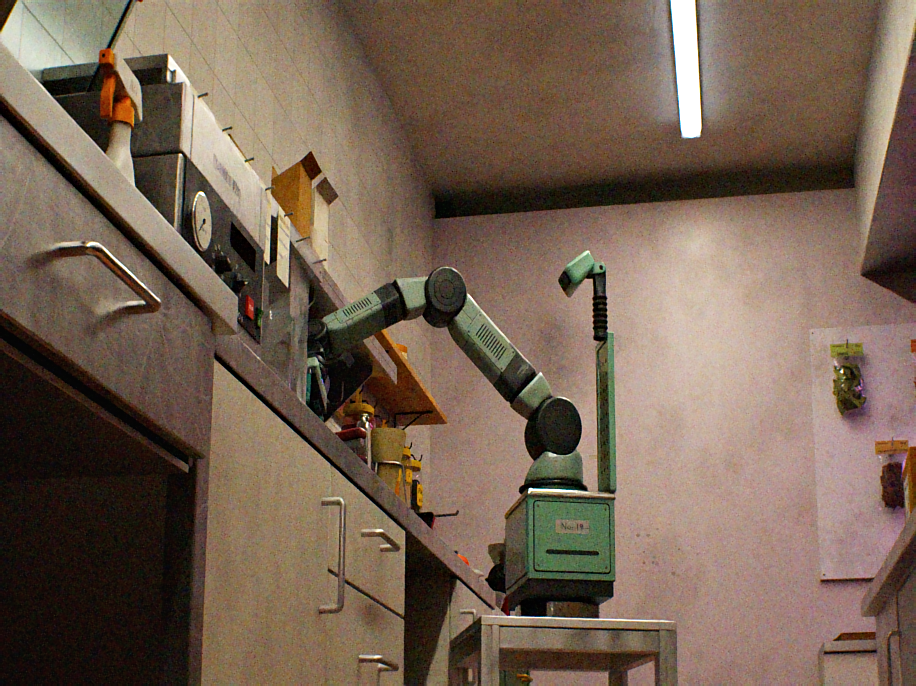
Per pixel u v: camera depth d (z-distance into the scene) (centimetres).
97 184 132.6
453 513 550.4
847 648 486.1
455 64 490.0
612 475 307.2
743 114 522.1
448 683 327.1
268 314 342.0
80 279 129.6
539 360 564.4
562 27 466.5
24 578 174.9
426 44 477.5
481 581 363.9
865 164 512.2
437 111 522.6
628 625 292.5
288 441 206.3
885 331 537.0
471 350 321.5
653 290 561.1
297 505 209.5
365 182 474.9
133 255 141.9
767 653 522.6
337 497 221.8
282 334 352.5
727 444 542.2
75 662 171.2
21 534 176.3
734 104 514.9
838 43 473.1
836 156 553.7
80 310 129.4
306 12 411.0
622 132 537.1
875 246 518.2
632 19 461.3
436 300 318.9
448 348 573.1
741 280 554.7
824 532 525.8
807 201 556.1
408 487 461.9
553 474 314.3
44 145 122.7
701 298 556.4
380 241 493.5
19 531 176.4
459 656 314.0
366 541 249.3
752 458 539.1
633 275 564.0
